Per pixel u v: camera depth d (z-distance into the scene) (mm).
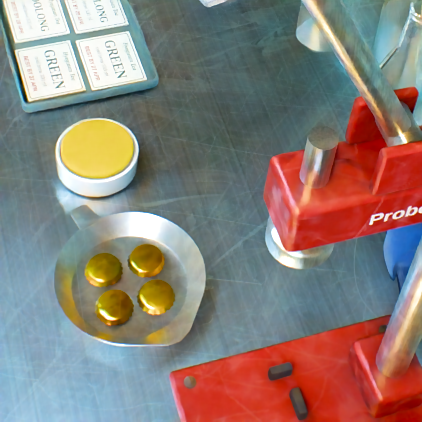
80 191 1006
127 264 963
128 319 922
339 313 955
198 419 855
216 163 1059
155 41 1169
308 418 866
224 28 1197
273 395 877
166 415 869
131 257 959
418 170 618
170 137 1076
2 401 861
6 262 952
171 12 1205
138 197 1019
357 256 1001
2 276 941
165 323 926
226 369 888
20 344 898
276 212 640
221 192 1035
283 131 1099
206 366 888
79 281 945
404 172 614
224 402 868
